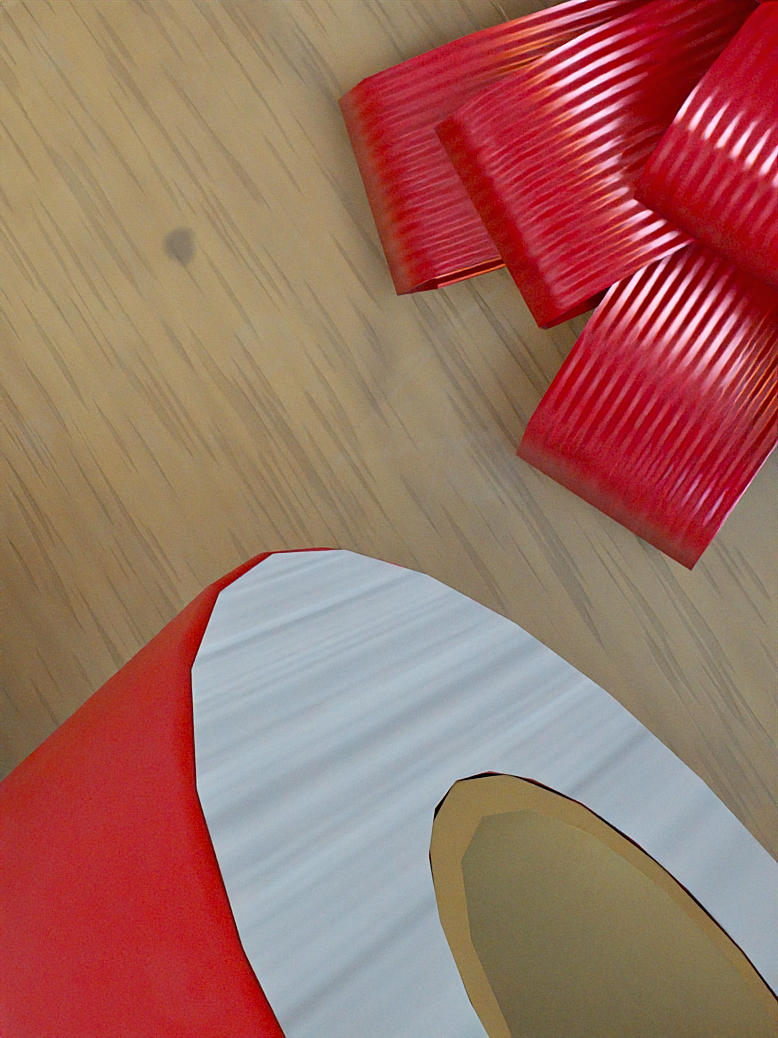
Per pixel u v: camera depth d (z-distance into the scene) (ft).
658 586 0.530
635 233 0.450
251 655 0.317
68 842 0.294
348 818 0.304
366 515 0.547
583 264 0.452
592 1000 0.374
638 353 0.481
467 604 0.391
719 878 0.387
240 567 0.337
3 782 0.342
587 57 0.452
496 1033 0.293
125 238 0.560
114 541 0.563
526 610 0.538
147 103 0.557
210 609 0.319
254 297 0.552
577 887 0.366
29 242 0.566
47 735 0.569
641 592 0.531
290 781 0.299
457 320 0.539
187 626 0.314
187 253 0.556
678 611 0.529
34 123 0.564
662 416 0.482
